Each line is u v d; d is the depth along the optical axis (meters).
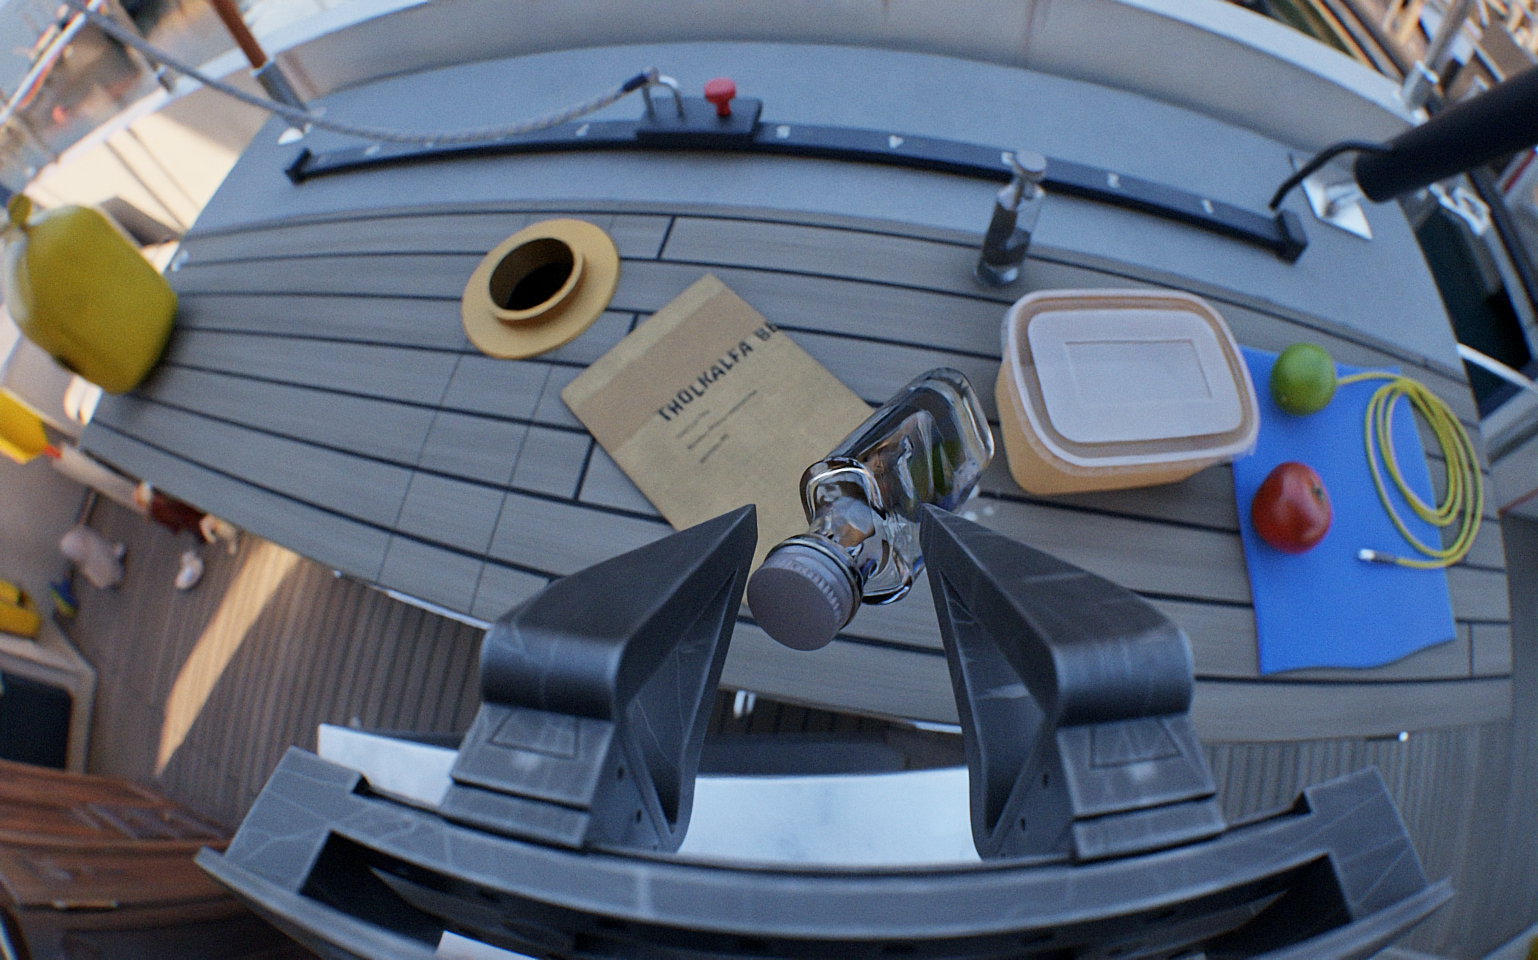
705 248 0.493
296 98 0.653
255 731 1.167
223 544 1.393
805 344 0.448
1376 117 0.449
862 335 0.447
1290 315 0.426
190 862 0.637
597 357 0.460
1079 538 0.374
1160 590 0.353
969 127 0.534
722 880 0.054
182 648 1.268
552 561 0.399
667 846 0.091
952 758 0.457
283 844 0.051
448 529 0.414
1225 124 0.531
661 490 0.408
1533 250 1.443
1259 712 0.310
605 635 0.076
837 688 0.353
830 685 0.354
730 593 0.125
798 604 0.120
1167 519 0.371
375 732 0.359
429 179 0.581
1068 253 0.464
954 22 0.588
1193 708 0.320
